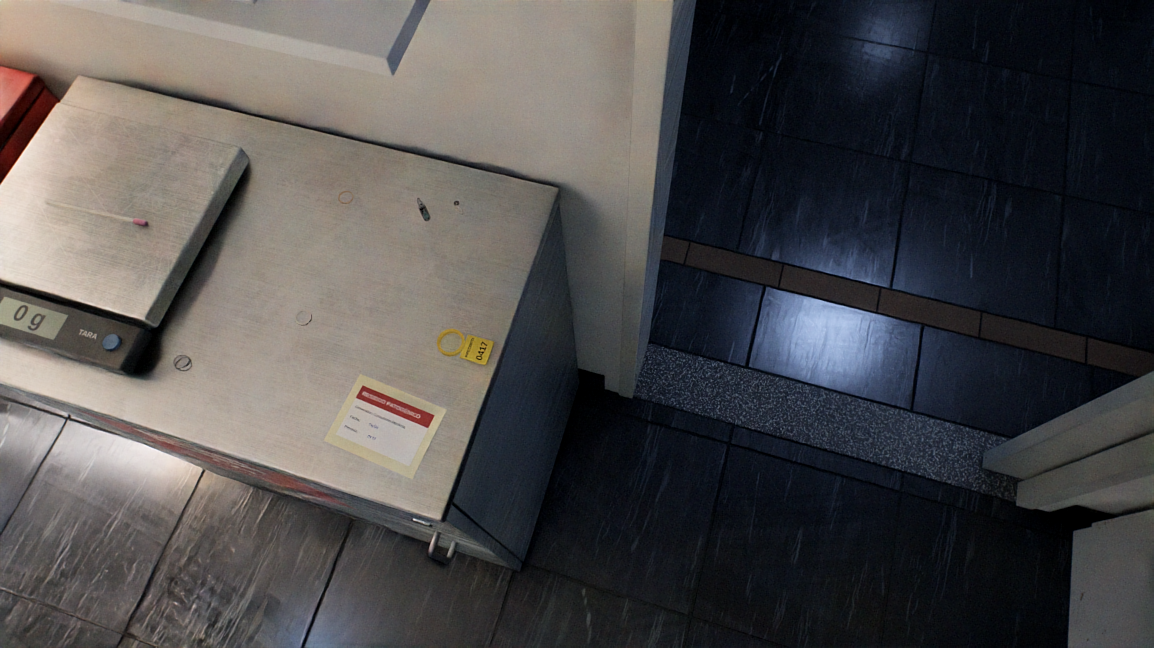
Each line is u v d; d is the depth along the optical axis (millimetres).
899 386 1834
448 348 939
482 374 923
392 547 1740
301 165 1058
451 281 975
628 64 789
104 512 1802
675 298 1953
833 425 1804
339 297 974
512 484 1274
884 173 2072
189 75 1081
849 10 2304
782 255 1988
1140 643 1380
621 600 1672
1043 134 2097
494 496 1147
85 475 1840
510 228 1002
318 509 1782
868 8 2304
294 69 986
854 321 1905
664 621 1651
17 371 953
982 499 1721
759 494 1748
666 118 900
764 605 1654
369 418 906
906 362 1857
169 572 1741
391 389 920
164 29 992
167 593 1723
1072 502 1600
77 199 1004
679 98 1002
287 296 978
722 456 1787
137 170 1018
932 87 2177
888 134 2121
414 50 875
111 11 527
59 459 1859
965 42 2235
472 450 934
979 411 1801
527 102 901
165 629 1692
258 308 973
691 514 1738
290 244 1008
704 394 1849
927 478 1747
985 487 1731
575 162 987
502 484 1186
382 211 1022
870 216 2021
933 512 1715
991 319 1891
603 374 1764
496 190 1026
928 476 1747
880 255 1974
